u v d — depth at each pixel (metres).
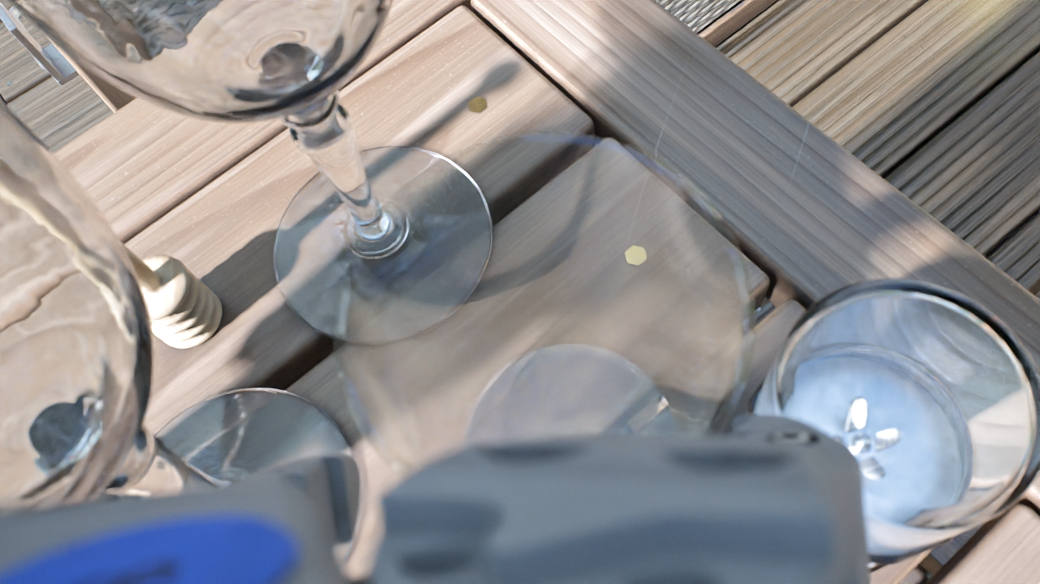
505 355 0.258
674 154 0.281
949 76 1.142
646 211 0.274
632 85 0.294
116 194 0.296
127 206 0.294
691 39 0.300
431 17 0.318
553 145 0.288
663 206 0.274
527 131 0.291
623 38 0.303
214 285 0.278
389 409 0.255
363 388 0.258
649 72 0.296
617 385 0.251
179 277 0.250
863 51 1.174
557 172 0.297
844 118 1.131
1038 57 1.140
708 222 0.277
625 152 0.284
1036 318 0.247
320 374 0.261
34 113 1.265
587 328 0.259
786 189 0.272
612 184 0.279
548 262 0.270
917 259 0.258
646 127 0.287
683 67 0.295
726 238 0.274
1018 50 1.148
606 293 0.263
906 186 1.081
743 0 1.164
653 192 0.276
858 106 1.137
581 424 0.247
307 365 0.274
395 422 0.253
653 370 0.252
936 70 1.150
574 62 0.301
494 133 0.292
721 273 0.262
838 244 0.263
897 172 1.090
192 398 0.262
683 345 0.254
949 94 1.131
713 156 0.280
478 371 0.257
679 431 0.244
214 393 0.262
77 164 0.303
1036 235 1.038
